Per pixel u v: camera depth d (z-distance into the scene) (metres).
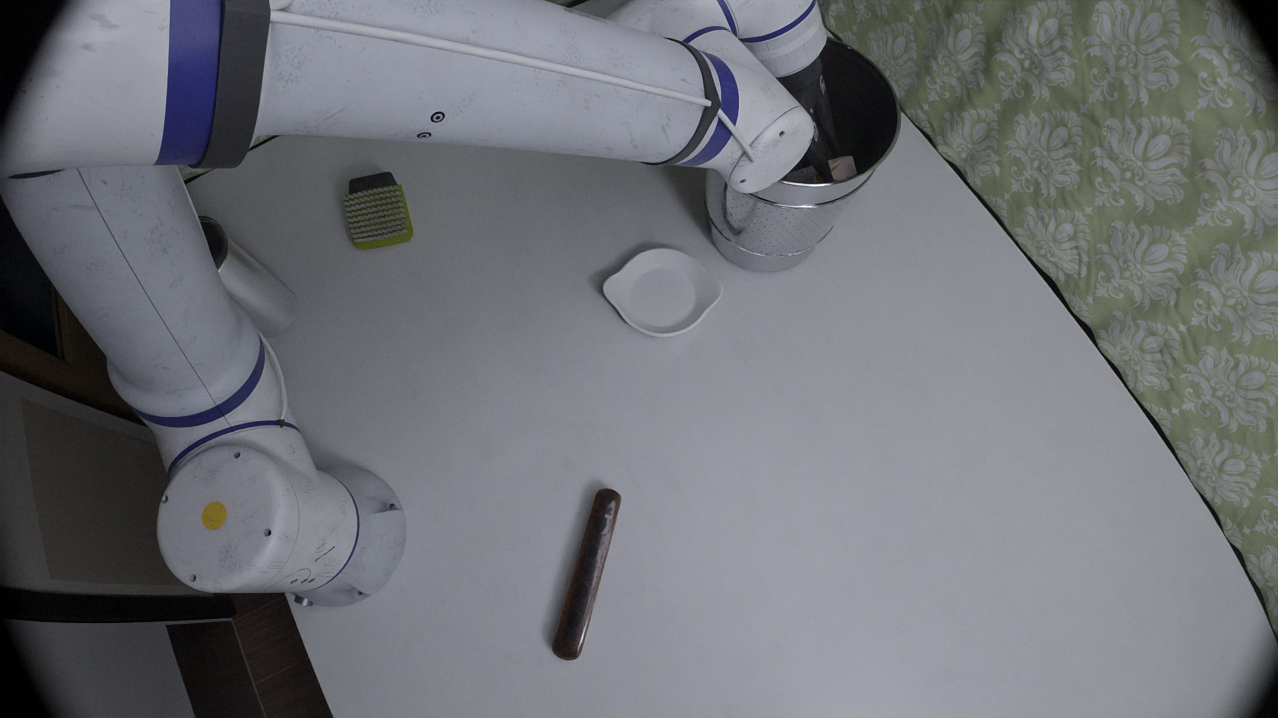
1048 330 0.953
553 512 0.864
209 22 0.208
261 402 0.670
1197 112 0.627
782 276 0.985
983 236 1.010
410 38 0.258
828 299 0.971
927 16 0.938
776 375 0.930
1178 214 0.716
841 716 0.775
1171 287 0.778
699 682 0.791
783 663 0.798
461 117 0.333
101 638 1.077
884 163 1.057
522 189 1.041
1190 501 0.860
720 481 0.878
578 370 0.934
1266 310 0.649
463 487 0.876
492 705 0.782
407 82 0.295
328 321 0.962
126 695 1.063
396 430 0.904
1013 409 0.911
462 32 0.305
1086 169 0.814
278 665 1.516
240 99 0.232
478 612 0.821
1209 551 0.834
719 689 0.788
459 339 0.951
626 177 1.048
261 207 1.036
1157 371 0.855
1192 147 0.658
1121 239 0.821
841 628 0.812
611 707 0.782
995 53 0.852
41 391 1.216
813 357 0.939
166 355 0.512
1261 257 0.629
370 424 0.907
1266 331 0.660
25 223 0.346
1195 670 0.777
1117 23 0.666
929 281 0.982
